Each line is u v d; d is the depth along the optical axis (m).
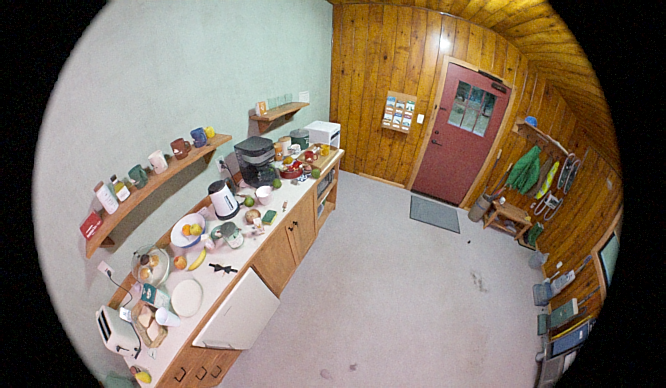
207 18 0.466
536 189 1.314
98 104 0.200
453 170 2.100
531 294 1.027
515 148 1.389
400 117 1.974
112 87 0.235
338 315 1.316
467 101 1.475
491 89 1.194
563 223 0.971
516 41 0.521
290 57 1.255
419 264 1.687
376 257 1.778
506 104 1.174
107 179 0.366
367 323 1.252
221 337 0.642
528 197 1.560
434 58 1.350
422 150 2.159
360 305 1.386
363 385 0.815
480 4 0.391
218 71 0.759
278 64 1.178
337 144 2.083
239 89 0.973
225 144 1.061
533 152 1.149
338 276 1.614
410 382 0.775
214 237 0.859
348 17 1.391
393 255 1.791
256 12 0.699
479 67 1.120
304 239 1.529
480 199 1.941
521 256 1.529
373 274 1.626
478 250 1.746
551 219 1.302
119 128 0.364
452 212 2.288
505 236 1.865
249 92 1.064
